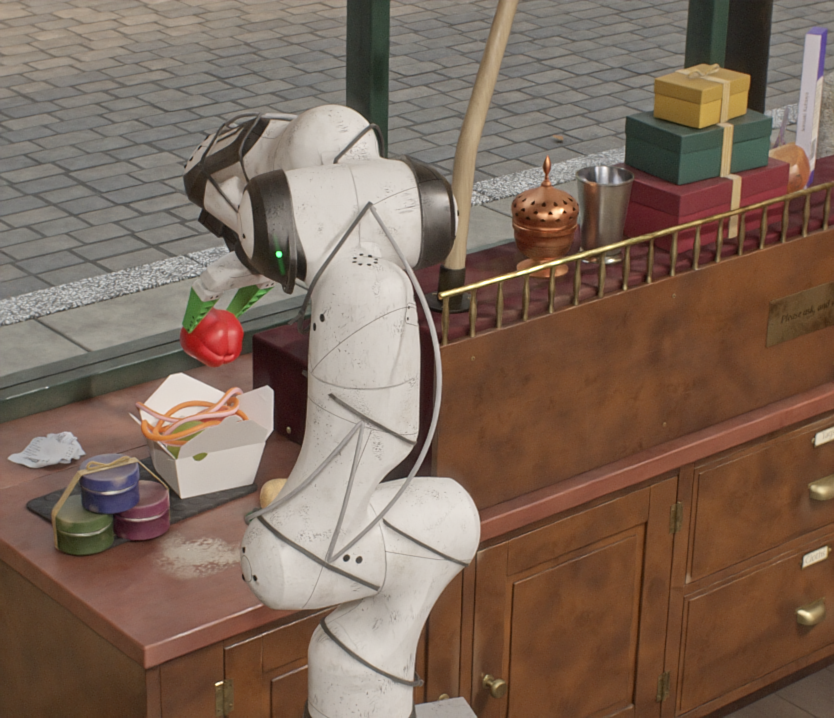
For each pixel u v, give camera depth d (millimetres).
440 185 2106
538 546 2866
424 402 2697
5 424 2996
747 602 3214
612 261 2885
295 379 2915
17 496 2792
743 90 2969
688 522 3061
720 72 2981
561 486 2851
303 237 2062
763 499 3156
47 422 3005
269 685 2631
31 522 2726
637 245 2954
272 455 2920
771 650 3297
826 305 3117
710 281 2932
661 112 2957
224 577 2604
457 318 2693
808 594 3313
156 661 2467
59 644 2648
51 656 2674
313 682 2213
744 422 3050
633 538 2995
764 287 3013
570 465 2867
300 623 2623
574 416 2840
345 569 2112
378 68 3240
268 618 2560
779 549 3228
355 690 2184
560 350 2780
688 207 2906
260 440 2789
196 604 2543
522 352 2735
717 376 3009
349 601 2237
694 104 2913
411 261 2117
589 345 2814
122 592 2565
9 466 2874
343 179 2083
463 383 2684
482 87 2650
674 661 3147
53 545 2671
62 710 2686
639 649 3083
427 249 2104
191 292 2655
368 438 2072
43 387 3029
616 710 3104
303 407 2916
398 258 2105
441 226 2099
